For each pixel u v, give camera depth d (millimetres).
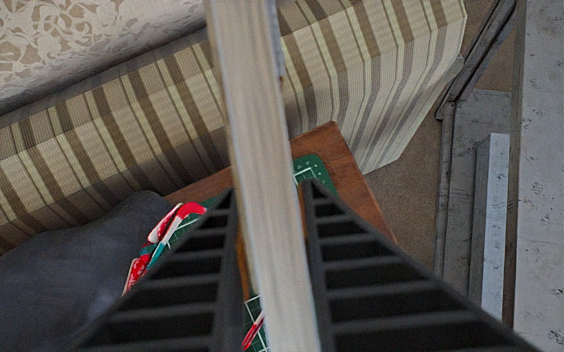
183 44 717
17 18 620
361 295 101
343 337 93
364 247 119
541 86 805
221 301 104
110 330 103
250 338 577
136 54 743
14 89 689
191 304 112
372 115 896
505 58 1530
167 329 103
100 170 686
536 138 787
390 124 1009
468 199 1290
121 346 96
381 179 1462
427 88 892
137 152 689
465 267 1253
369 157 1209
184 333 104
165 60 694
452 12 719
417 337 94
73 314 610
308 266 126
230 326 102
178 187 792
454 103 1358
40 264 627
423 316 94
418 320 94
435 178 1458
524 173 775
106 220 642
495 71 1522
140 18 668
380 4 700
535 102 799
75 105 683
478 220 1229
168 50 717
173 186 777
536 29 826
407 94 872
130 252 626
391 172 1466
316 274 108
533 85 805
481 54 1134
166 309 104
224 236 128
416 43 727
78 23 640
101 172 687
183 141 696
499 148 1212
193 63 687
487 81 1516
